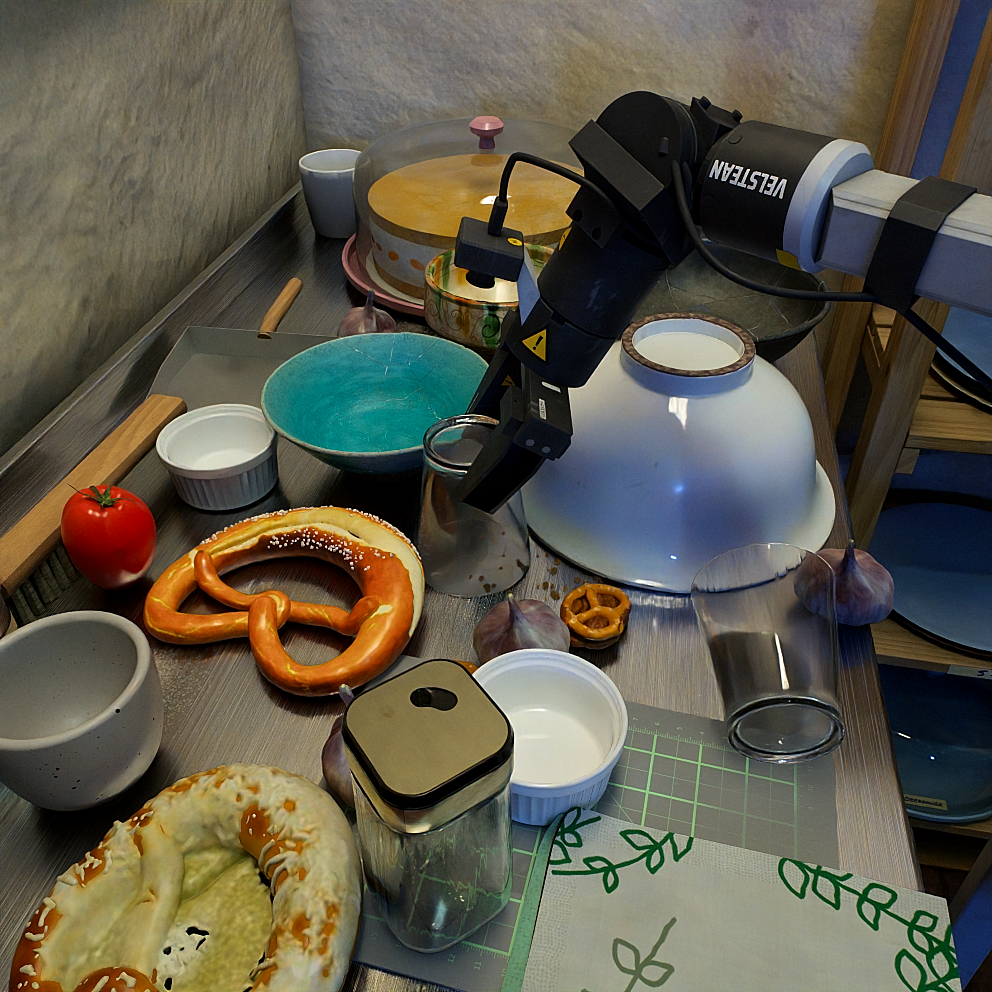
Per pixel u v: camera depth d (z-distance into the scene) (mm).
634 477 592
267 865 421
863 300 392
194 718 524
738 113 454
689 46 1047
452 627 580
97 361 798
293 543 619
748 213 411
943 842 1383
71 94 727
